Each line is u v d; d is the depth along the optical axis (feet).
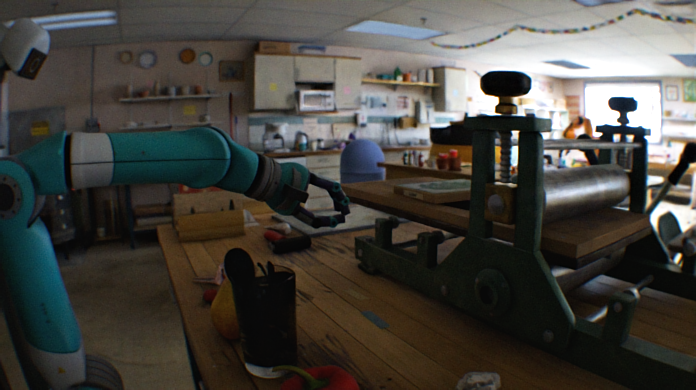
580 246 1.631
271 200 1.869
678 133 19.422
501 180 1.767
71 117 13.519
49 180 1.253
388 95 20.196
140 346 6.988
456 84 20.825
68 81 13.242
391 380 1.596
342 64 17.668
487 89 1.684
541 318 1.592
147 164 1.480
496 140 1.906
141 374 6.042
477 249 1.927
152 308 8.773
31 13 8.246
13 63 1.421
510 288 1.737
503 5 11.170
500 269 1.801
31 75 1.607
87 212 14.272
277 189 1.840
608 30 12.223
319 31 15.498
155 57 14.824
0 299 1.573
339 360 1.767
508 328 1.762
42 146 1.258
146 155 1.473
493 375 1.367
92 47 13.524
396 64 20.236
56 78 12.960
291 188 1.801
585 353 1.433
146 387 5.687
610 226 1.887
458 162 10.374
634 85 21.865
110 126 14.382
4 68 1.539
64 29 10.551
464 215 2.283
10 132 12.176
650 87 20.809
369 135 19.956
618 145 2.009
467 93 22.684
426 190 2.760
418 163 11.612
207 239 3.777
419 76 20.555
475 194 1.918
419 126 21.293
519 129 1.597
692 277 1.808
